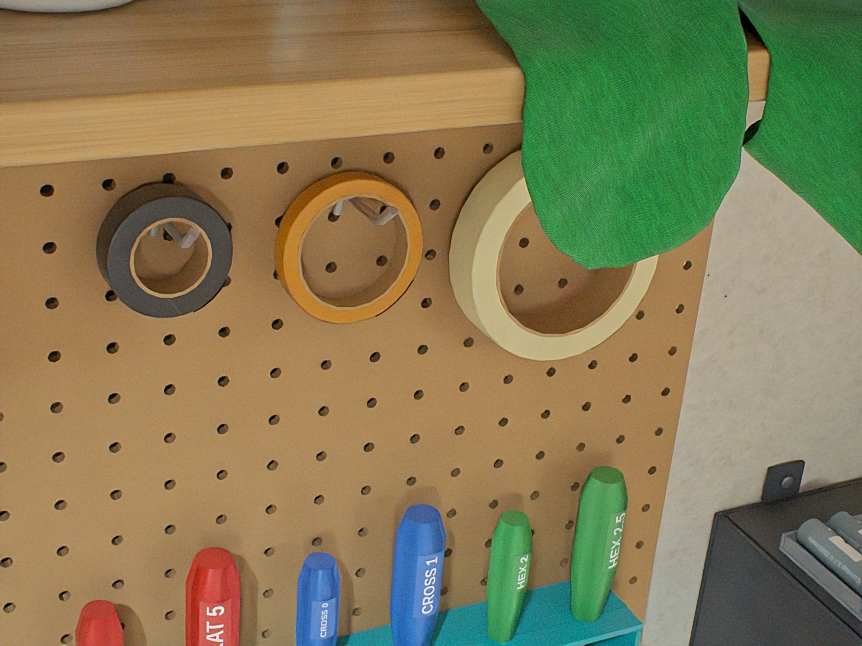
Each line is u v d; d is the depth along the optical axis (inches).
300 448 27.84
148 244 24.54
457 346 28.45
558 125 17.21
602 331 27.97
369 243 26.50
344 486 28.73
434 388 28.66
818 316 34.18
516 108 17.14
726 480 35.28
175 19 17.58
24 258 23.67
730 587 35.29
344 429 28.11
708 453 34.57
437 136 26.14
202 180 24.47
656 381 31.29
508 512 29.75
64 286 24.20
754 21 18.66
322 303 25.49
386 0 19.17
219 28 17.38
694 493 34.97
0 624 26.57
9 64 15.53
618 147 17.72
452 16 18.71
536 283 28.64
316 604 27.71
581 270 29.00
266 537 28.43
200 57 16.29
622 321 28.10
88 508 26.31
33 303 24.08
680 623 36.90
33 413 24.98
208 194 24.63
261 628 29.39
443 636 30.69
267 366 26.69
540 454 30.90
